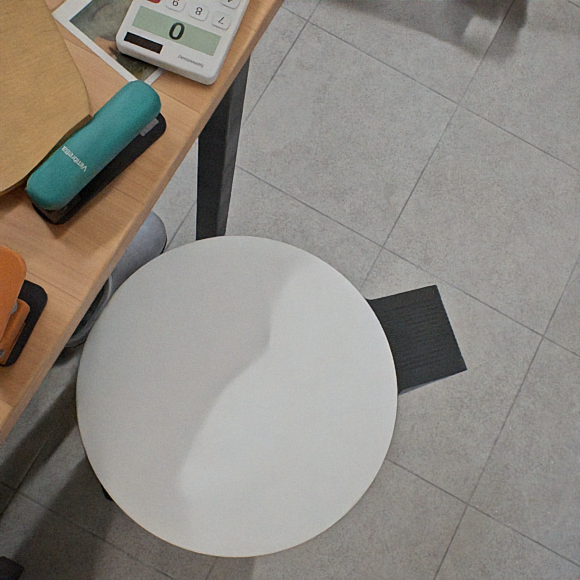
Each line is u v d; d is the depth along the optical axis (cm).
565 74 158.3
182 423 73.5
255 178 144.8
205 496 72.3
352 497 74.6
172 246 139.8
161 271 77.2
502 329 143.8
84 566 125.5
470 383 140.6
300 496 73.5
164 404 73.7
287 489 73.4
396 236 145.5
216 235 131.8
